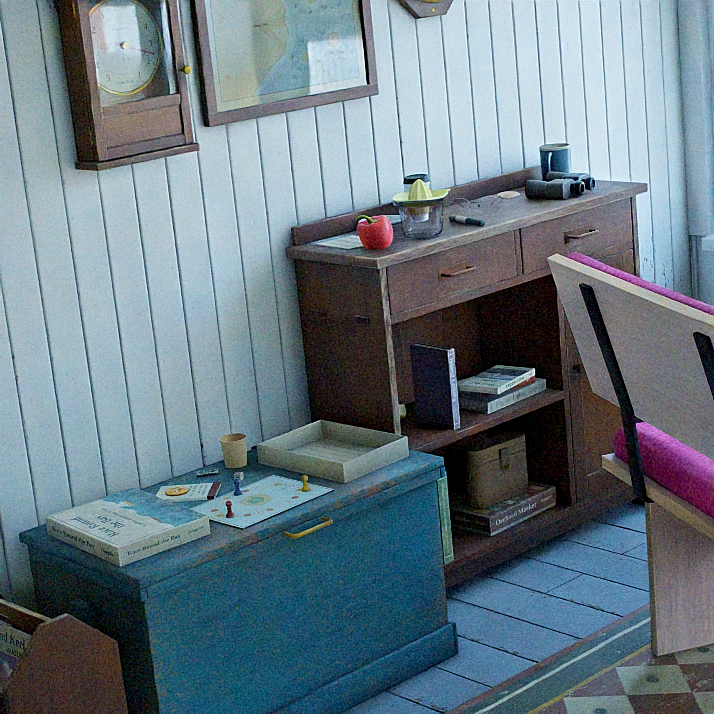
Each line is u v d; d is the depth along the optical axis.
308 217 3.895
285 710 3.336
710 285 4.931
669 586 3.527
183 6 3.576
